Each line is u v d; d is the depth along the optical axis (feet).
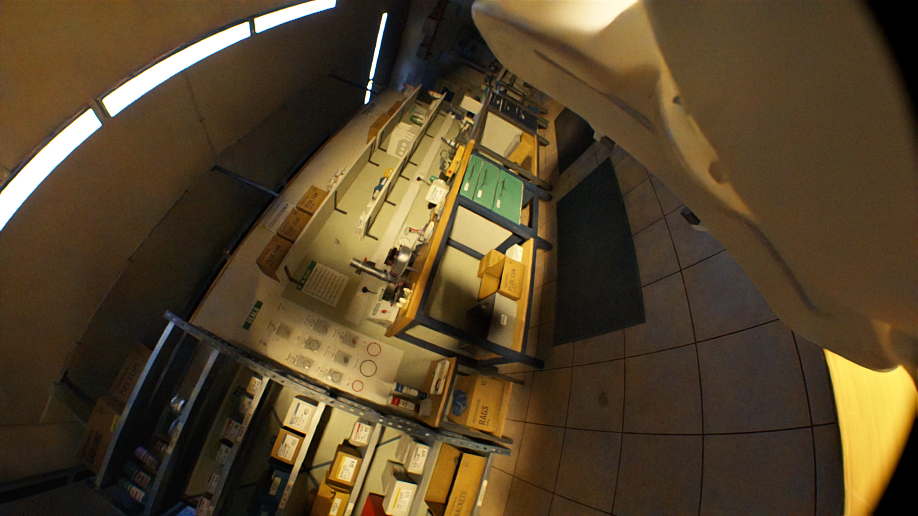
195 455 3.117
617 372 2.833
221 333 4.314
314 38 7.034
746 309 1.567
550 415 3.562
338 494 2.923
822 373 0.726
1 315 1.328
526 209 8.067
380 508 3.338
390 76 15.924
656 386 2.224
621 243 3.693
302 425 3.253
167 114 3.758
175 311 6.368
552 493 2.680
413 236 6.149
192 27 3.147
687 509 1.219
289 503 3.389
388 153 7.794
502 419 4.165
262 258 4.561
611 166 4.577
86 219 2.801
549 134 8.512
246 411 3.090
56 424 2.258
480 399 4.353
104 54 1.918
